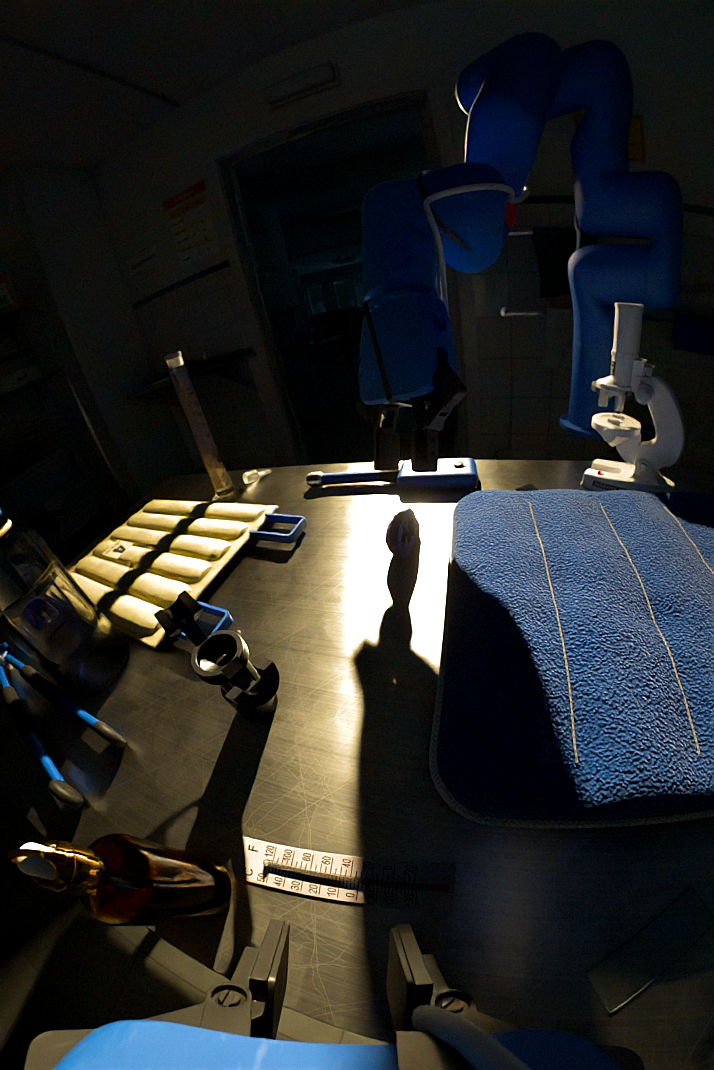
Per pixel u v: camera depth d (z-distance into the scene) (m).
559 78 0.173
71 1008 0.325
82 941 0.491
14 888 0.575
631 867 0.113
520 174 0.260
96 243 1.368
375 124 1.506
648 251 0.300
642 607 0.202
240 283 1.520
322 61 0.745
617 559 0.237
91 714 0.259
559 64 0.160
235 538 0.425
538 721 0.162
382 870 0.148
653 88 0.496
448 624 0.242
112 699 0.272
